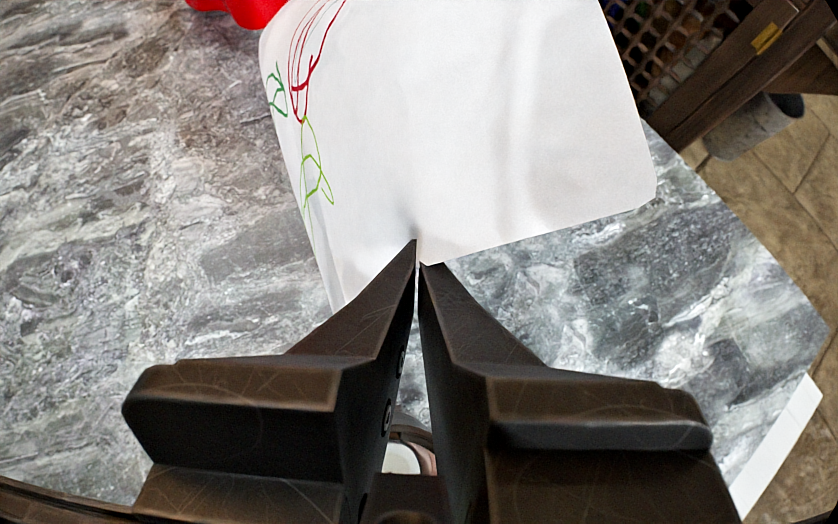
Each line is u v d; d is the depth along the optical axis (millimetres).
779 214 1173
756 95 1001
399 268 106
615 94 85
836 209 1197
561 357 305
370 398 74
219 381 51
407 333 112
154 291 302
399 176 121
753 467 292
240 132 340
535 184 94
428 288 97
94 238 310
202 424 52
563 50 92
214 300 303
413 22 115
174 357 290
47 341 287
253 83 353
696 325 317
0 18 365
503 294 316
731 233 341
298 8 232
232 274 308
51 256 304
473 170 103
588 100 88
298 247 317
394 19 119
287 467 57
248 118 344
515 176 96
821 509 939
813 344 318
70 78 347
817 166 1235
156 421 53
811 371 1047
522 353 76
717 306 322
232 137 338
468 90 105
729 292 326
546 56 94
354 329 82
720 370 309
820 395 310
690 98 795
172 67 354
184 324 297
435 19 111
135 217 316
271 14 353
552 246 328
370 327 83
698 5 935
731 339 316
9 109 336
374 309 89
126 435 274
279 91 223
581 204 87
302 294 307
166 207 319
